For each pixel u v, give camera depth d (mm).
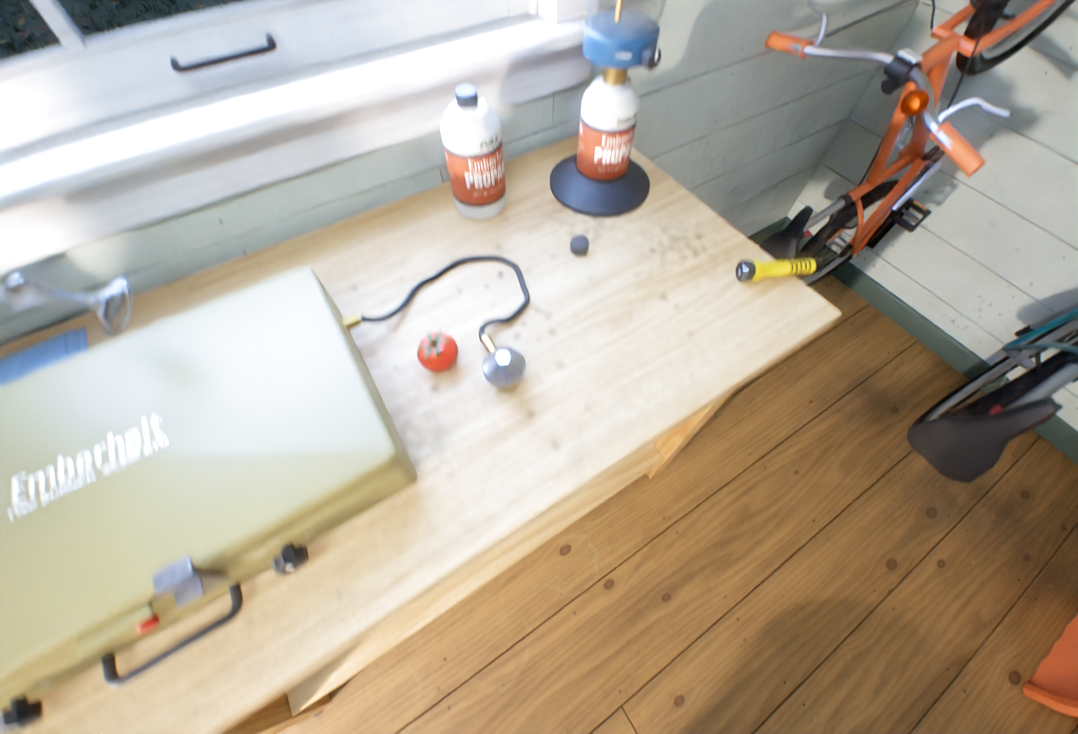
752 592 1248
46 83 494
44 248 562
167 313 644
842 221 1391
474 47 669
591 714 1095
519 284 684
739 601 1243
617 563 1283
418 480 514
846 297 1856
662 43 889
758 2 949
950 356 1663
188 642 405
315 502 403
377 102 658
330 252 717
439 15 670
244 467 416
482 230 751
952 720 1094
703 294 678
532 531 1136
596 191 763
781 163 1579
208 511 394
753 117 1266
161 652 400
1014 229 1349
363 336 626
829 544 1321
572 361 608
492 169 688
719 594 1244
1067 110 1138
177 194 602
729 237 749
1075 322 1280
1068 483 1430
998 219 1371
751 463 1454
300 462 419
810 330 643
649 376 596
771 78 1175
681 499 1386
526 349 618
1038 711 1101
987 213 1388
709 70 1022
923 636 1194
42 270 591
